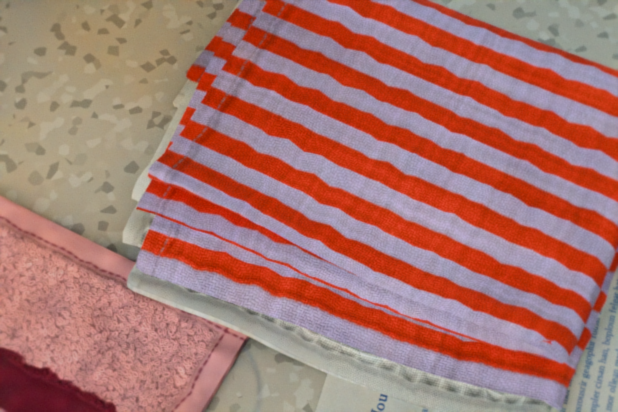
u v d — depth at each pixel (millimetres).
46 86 473
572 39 486
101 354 412
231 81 441
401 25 452
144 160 456
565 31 488
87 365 410
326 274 408
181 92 469
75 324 418
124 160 456
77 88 472
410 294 403
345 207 419
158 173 419
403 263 409
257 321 416
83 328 417
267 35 451
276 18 455
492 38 448
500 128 431
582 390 412
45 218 444
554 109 433
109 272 428
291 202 418
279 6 457
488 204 415
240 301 407
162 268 414
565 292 400
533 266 406
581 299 399
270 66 444
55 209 445
